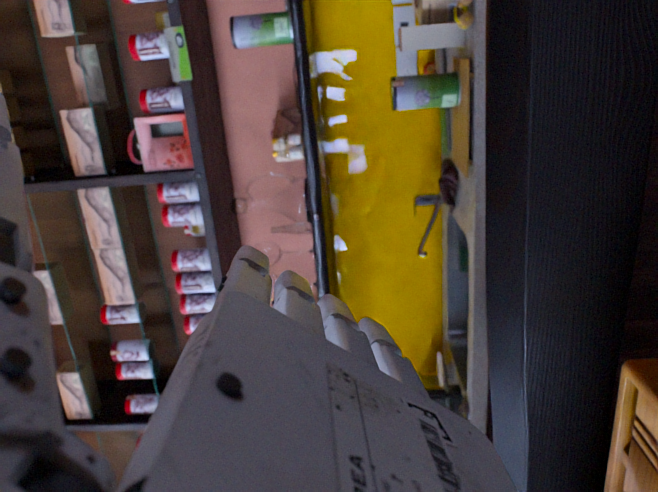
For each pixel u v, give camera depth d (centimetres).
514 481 74.0
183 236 196.6
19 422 6.0
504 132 57.8
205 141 159.2
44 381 6.8
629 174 56.4
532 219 58.8
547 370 65.5
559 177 56.9
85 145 158.3
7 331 6.9
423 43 133.1
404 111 178.2
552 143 55.7
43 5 144.4
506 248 62.2
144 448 7.7
